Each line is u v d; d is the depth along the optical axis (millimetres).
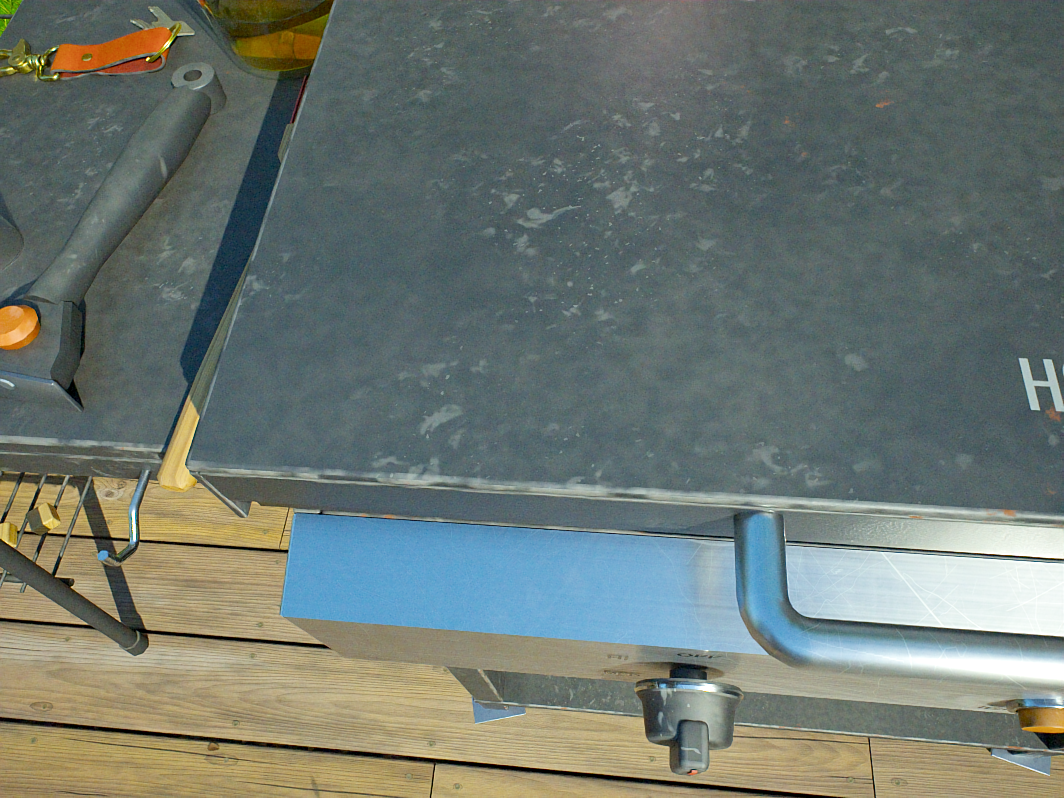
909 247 312
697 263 314
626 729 1110
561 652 366
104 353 415
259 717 1147
